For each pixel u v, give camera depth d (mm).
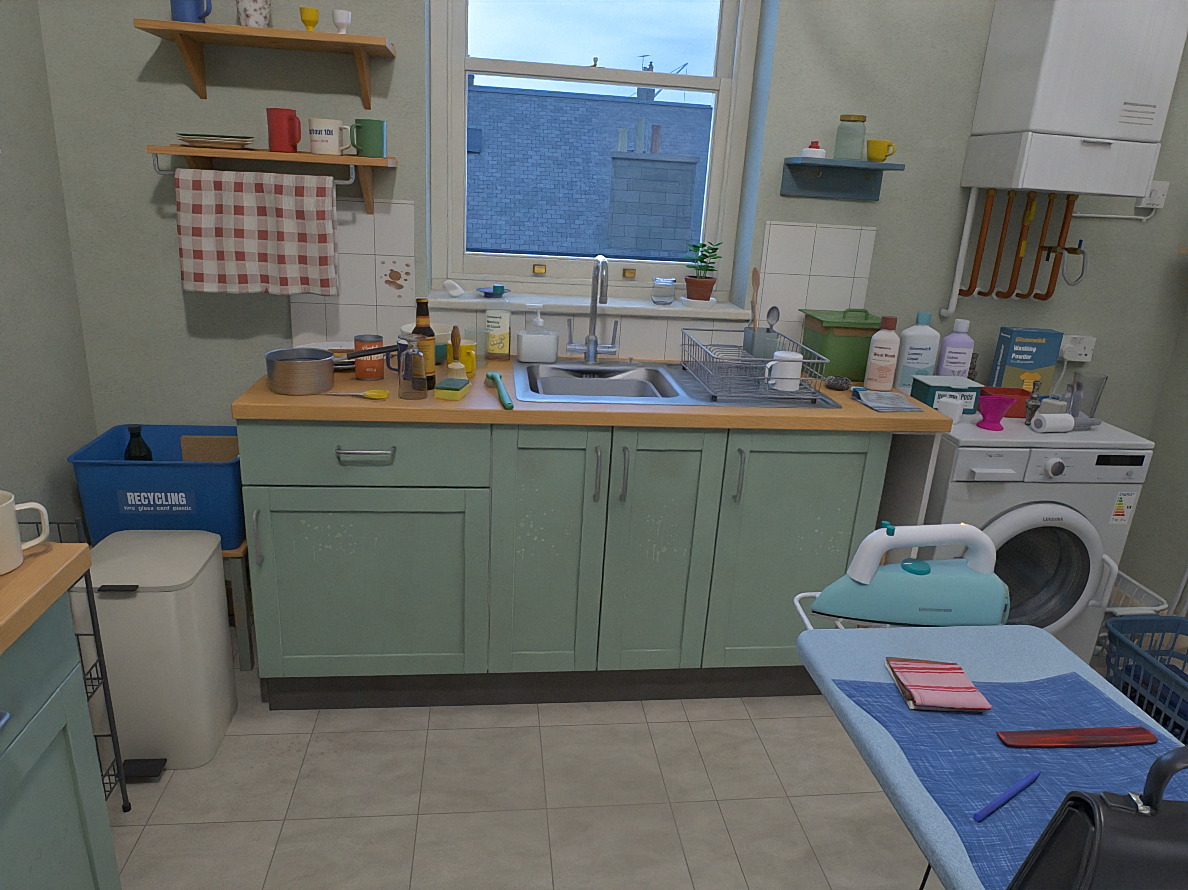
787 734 2220
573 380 2356
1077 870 610
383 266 2349
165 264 2278
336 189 2272
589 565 2091
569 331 2391
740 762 2100
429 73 2335
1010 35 2252
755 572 2171
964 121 2434
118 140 2161
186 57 2021
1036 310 2667
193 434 2391
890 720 903
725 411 2004
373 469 1933
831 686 965
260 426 1864
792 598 2214
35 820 1083
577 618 2138
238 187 2045
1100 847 574
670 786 2001
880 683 971
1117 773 837
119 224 2229
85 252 2241
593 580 2107
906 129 2420
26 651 1046
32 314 2049
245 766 1976
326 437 1893
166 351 2356
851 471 2109
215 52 2123
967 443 2114
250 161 2220
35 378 2069
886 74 2360
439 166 2449
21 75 1973
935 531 1127
